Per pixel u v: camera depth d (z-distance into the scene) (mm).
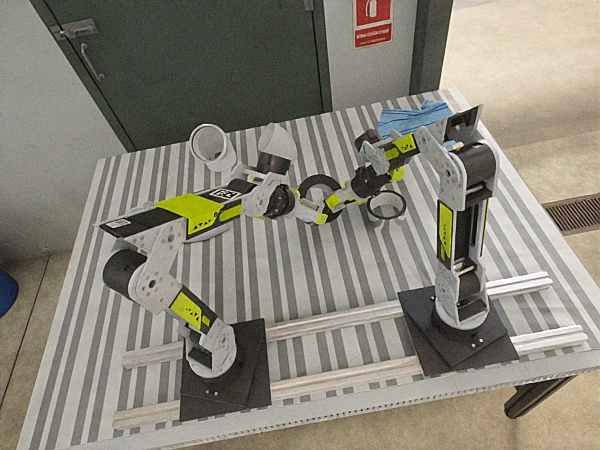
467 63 2659
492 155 533
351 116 1341
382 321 880
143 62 1393
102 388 875
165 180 1273
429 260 958
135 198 1240
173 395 844
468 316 725
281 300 947
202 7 1281
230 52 1408
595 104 2242
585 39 2635
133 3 1245
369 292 928
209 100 1543
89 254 1123
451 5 1277
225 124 1639
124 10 1257
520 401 1251
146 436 804
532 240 952
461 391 786
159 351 883
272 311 933
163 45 1357
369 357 835
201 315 631
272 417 792
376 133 853
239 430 786
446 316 744
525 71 2517
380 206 1082
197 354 744
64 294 1049
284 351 869
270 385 798
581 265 896
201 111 1576
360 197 900
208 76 1466
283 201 772
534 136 2154
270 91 1549
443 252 663
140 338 938
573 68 2467
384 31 1424
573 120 2189
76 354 936
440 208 613
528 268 909
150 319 966
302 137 1309
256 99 1568
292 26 1367
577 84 2369
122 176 1315
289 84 1537
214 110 1580
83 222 1206
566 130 2147
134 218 510
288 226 1084
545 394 1125
